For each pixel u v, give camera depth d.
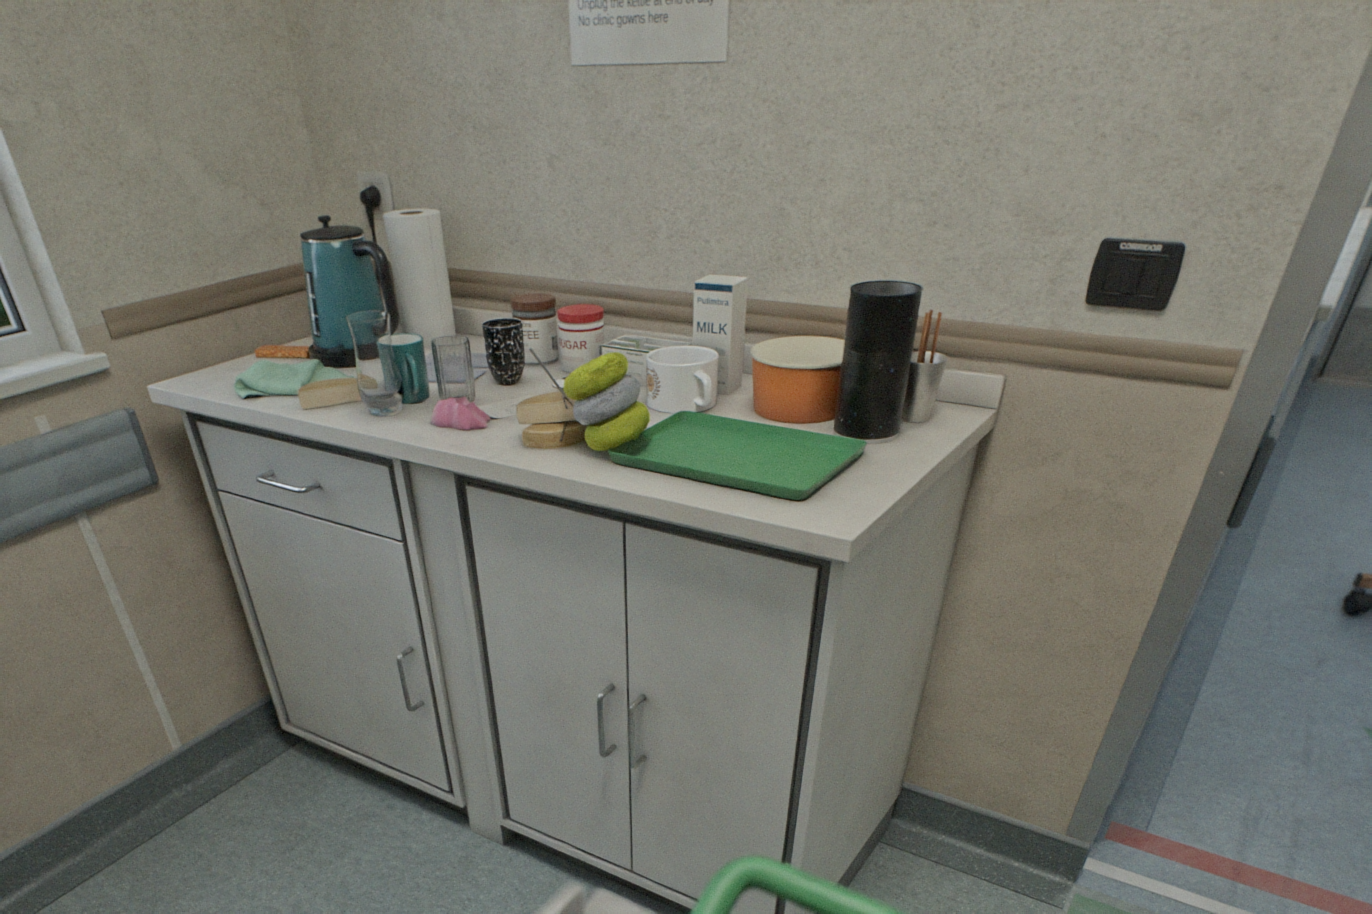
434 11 1.673
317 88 1.895
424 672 1.881
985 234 1.396
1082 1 1.196
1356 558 3.012
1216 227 1.246
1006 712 1.815
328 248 1.724
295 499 1.801
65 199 1.650
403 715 2.012
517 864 2.051
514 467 1.391
